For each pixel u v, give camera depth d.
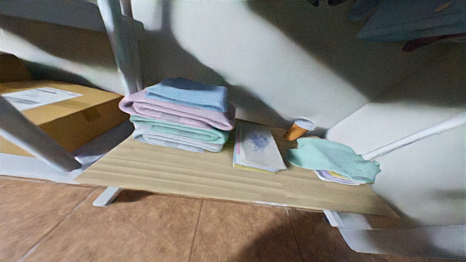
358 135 0.525
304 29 0.359
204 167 0.288
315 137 0.620
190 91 0.245
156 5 0.334
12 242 0.255
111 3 0.167
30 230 0.274
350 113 0.578
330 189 0.336
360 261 0.393
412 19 0.176
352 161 0.394
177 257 0.298
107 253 0.275
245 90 0.511
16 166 0.297
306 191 0.308
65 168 0.299
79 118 0.346
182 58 0.430
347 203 0.310
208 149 0.320
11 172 0.289
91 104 0.374
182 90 0.236
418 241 0.309
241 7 0.330
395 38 0.222
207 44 0.396
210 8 0.334
